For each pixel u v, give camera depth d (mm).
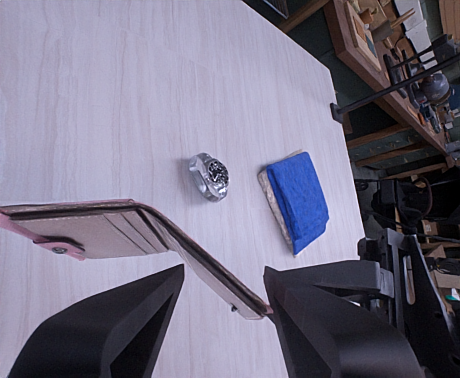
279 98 652
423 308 178
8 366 231
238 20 603
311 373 92
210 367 359
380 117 2218
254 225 486
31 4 307
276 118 622
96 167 314
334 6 982
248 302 113
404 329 173
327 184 732
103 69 346
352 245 757
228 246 430
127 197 332
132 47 385
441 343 164
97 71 340
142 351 97
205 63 490
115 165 330
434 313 171
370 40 1224
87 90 325
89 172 307
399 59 1842
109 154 328
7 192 249
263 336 440
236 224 454
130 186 338
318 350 74
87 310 75
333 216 715
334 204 735
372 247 229
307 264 578
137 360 94
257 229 489
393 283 187
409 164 3932
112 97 347
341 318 76
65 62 313
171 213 370
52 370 61
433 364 165
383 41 1537
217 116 481
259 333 436
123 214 131
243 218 470
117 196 324
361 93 1369
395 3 1503
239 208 468
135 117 365
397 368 62
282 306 108
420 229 3813
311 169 622
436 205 2450
